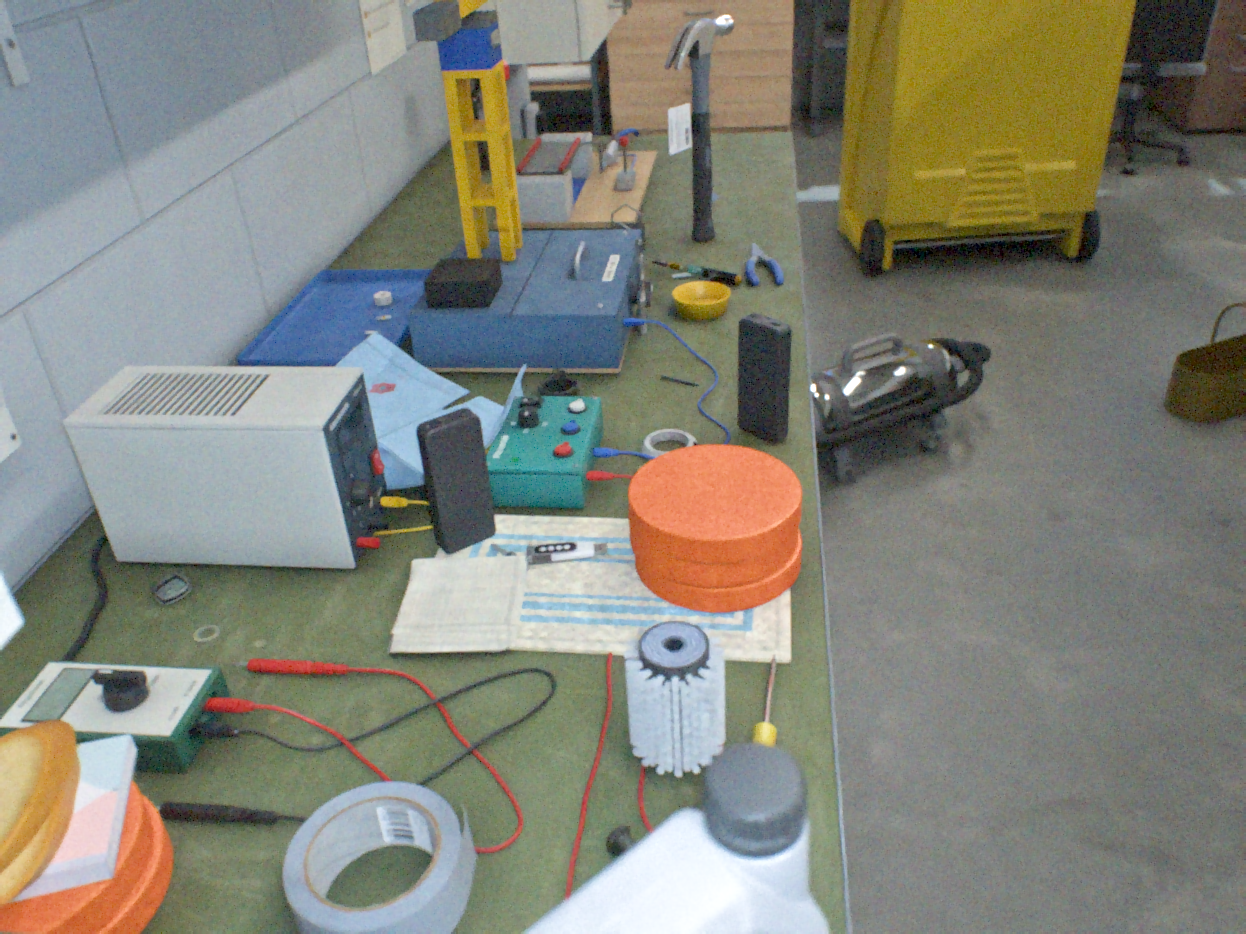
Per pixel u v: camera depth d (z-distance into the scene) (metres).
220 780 0.764
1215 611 2.180
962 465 2.709
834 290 3.731
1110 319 3.403
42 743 0.652
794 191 1.863
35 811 0.614
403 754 0.776
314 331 1.443
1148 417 2.863
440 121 2.237
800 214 4.447
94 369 1.087
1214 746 1.875
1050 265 3.818
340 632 0.899
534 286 1.331
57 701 0.791
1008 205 3.640
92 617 0.925
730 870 0.404
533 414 1.077
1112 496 2.554
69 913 0.612
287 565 0.974
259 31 1.430
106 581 0.980
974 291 3.656
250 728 0.807
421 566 0.936
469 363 1.301
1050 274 3.747
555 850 0.696
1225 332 3.277
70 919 0.612
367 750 0.781
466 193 1.370
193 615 0.930
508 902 0.664
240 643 0.894
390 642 0.876
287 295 1.527
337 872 0.688
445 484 0.939
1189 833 1.723
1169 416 2.861
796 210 1.779
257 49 1.425
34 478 0.999
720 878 0.401
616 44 5.239
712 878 0.402
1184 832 1.725
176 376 0.985
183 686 0.799
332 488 0.920
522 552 0.976
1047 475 2.648
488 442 1.062
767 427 1.121
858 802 1.814
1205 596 2.222
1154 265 3.765
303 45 1.567
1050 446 2.764
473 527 0.979
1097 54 3.416
